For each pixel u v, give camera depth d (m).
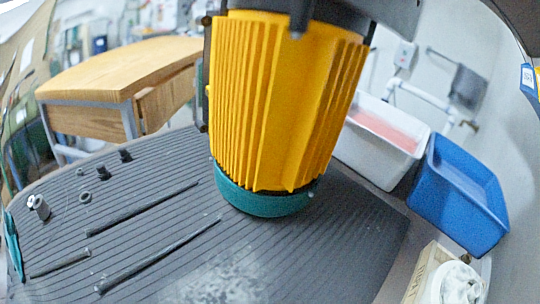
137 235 0.209
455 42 0.729
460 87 0.757
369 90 1.245
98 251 0.174
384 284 0.212
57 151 0.494
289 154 0.210
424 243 0.270
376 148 0.340
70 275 0.132
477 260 0.233
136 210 0.230
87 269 0.151
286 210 0.251
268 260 0.222
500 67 0.470
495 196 0.288
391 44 1.021
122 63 0.527
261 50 0.142
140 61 0.552
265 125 0.171
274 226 0.263
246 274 0.203
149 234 0.215
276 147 0.199
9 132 0.370
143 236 0.211
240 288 0.190
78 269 0.144
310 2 0.110
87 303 0.118
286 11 0.124
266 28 0.127
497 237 0.192
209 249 0.220
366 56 0.171
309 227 0.270
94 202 0.224
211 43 0.209
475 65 0.688
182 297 0.168
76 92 0.350
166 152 0.343
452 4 0.618
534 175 0.128
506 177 0.284
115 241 0.194
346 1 0.088
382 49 1.075
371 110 0.548
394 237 0.271
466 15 0.583
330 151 0.243
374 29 0.174
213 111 0.219
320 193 0.326
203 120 0.300
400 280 0.216
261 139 0.181
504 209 0.223
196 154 0.352
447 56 0.803
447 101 0.902
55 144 0.494
